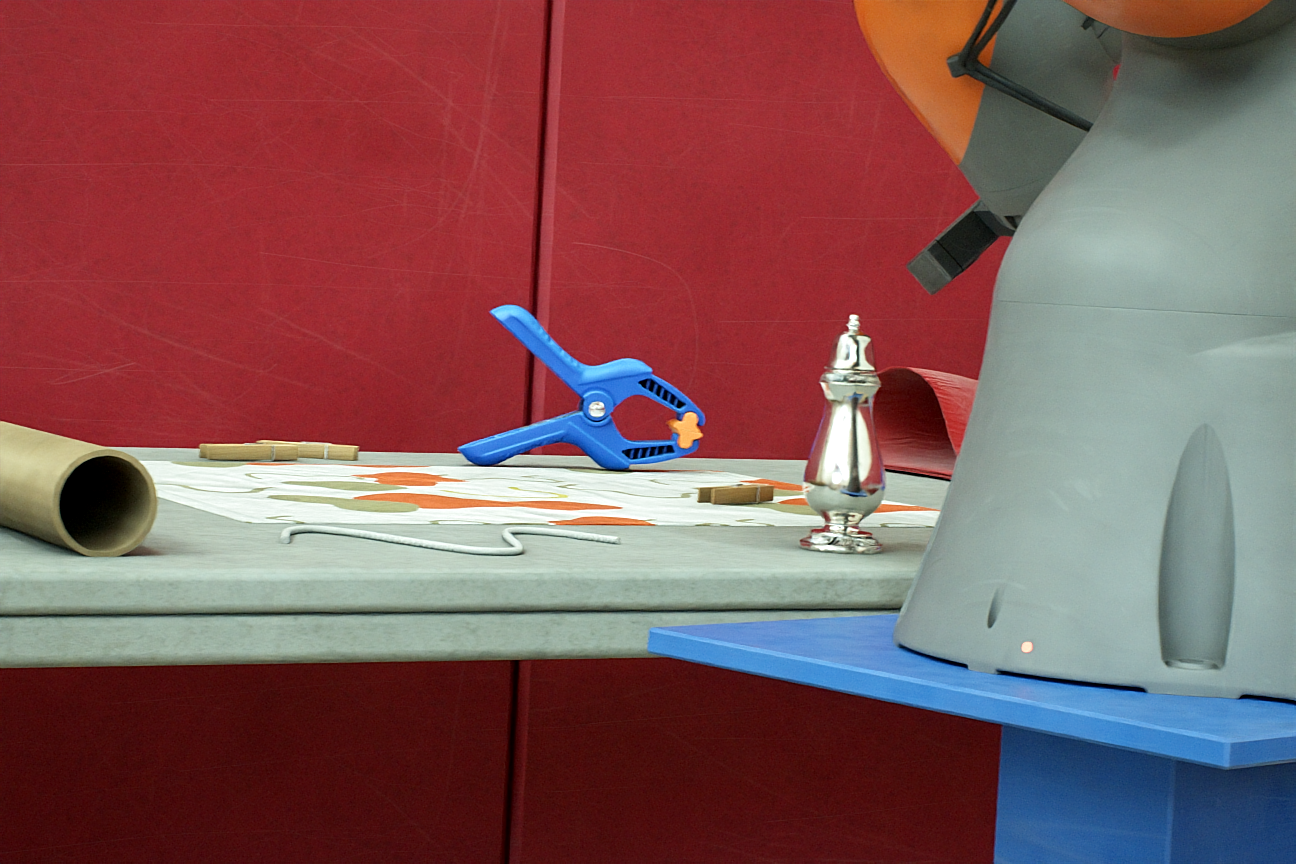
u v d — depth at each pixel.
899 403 2.396
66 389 2.222
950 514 1.328
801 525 1.787
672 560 1.543
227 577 1.391
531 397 2.410
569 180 2.401
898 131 2.541
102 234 2.225
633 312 2.437
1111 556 1.252
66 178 2.209
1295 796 1.344
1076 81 1.753
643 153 2.430
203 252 2.263
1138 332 1.264
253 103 2.272
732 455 2.490
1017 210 1.798
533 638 1.469
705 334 2.470
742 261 2.480
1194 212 1.272
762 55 2.474
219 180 2.264
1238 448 1.251
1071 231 1.291
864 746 2.573
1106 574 1.251
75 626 1.361
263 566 1.410
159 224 2.245
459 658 1.454
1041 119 1.757
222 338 2.275
